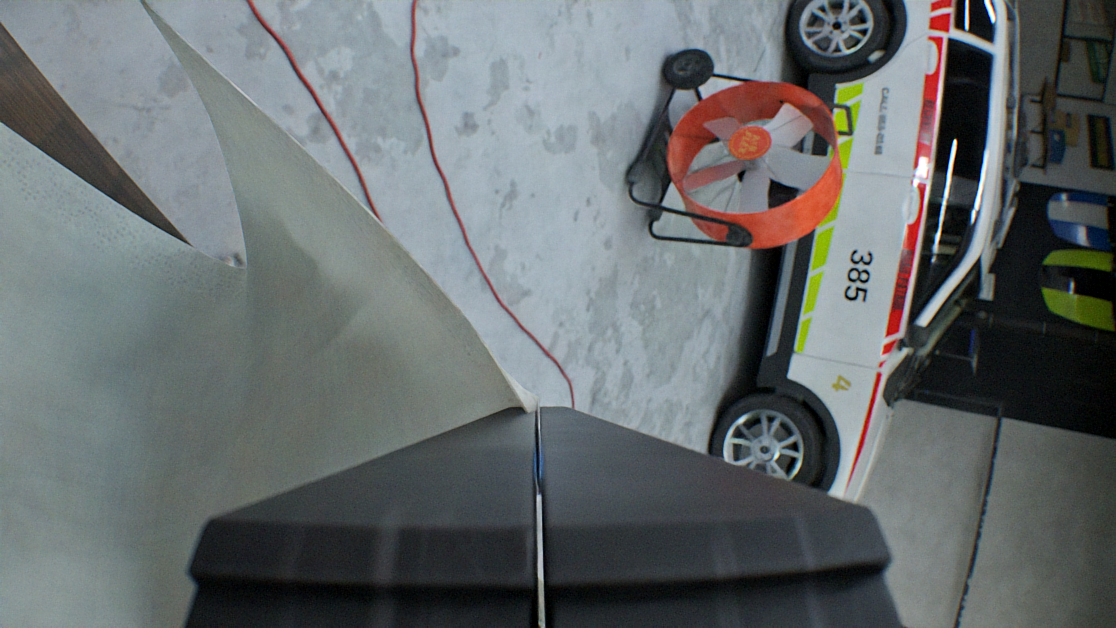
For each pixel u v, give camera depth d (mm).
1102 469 6032
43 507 208
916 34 3739
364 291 173
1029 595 5632
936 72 3687
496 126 1949
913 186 3685
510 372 2218
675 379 3459
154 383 257
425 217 1773
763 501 54
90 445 231
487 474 69
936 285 3661
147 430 247
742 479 63
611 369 2826
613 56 2431
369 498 58
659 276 3078
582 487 63
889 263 3703
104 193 238
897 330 3663
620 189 2637
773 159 2575
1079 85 9296
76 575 205
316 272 196
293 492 59
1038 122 9140
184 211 1204
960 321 7256
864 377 3706
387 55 1559
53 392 224
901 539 6486
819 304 3891
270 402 202
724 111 2647
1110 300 6993
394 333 166
